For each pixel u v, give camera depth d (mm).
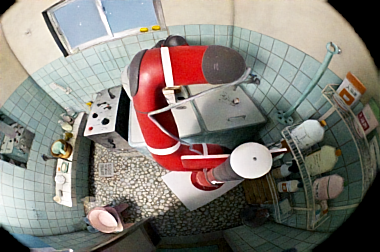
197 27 662
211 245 553
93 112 869
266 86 645
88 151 1360
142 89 233
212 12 536
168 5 480
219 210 838
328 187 156
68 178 794
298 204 342
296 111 461
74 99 1117
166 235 704
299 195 370
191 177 696
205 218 803
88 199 882
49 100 971
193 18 591
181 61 199
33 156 644
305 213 243
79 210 814
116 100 918
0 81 332
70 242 269
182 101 255
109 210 729
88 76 917
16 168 419
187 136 708
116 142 894
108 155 1341
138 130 774
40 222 282
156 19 647
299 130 368
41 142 786
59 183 713
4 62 304
